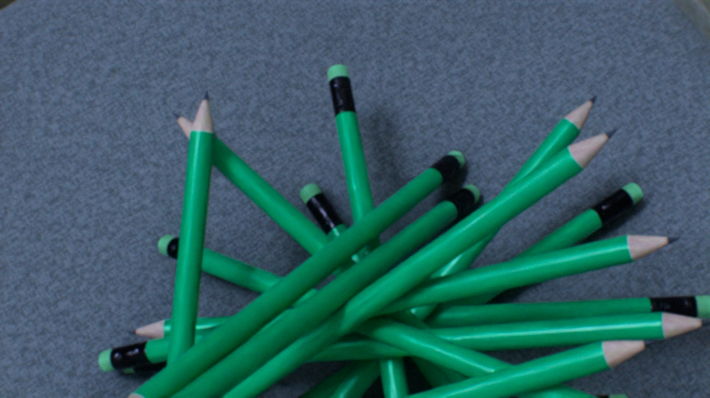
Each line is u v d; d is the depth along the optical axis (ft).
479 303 1.237
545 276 1.026
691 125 1.361
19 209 1.335
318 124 1.373
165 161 1.357
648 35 1.413
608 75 1.391
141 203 1.335
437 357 1.061
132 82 1.402
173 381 0.909
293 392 1.240
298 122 1.374
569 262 1.014
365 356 1.132
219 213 1.328
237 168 1.157
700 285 1.280
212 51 1.417
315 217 1.307
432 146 1.357
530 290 1.282
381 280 1.063
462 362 1.044
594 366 0.959
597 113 1.371
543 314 1.186
